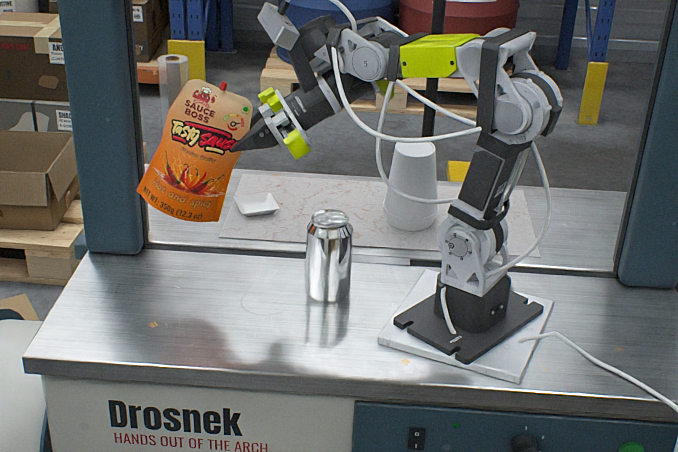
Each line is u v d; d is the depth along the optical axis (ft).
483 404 3.718
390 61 3.607
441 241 3.851
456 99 14.056
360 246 4.665
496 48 3.301
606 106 14.006
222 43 15.640
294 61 3.762
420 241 4.724
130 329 3.953
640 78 15.260
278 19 3.613
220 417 3.931
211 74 14.705
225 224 4.816
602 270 4.546
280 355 3.824
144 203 4.513
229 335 3.939
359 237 4.740
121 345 3.848
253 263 4.484
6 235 8.891
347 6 13.127
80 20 3.919
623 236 4.377
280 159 11.834
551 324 4.098
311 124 3.916
